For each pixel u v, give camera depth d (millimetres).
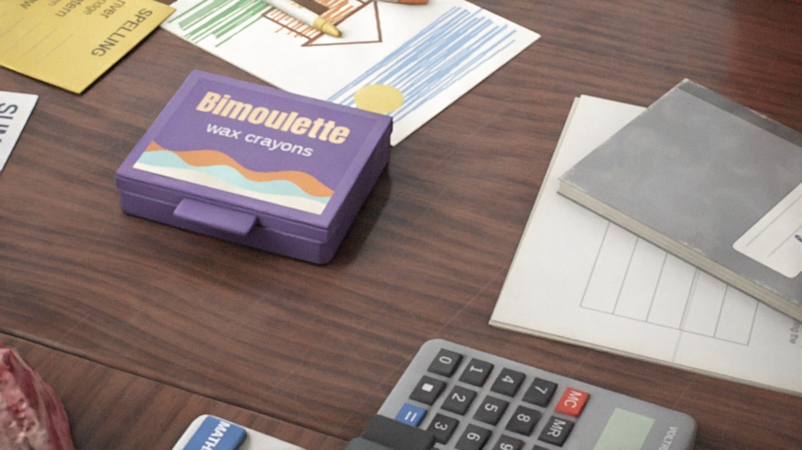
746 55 1193
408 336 984
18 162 1087
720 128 1110
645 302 1007
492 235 1049
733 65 1184
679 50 1195
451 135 1119
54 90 1142
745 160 1086
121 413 935
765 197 1061
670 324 994
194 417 934
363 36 1194
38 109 1127
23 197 1062
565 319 994
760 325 996
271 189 1027
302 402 944
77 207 1057
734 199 1058
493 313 998
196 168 1039
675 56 1190
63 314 989
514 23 1213
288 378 957
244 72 1162
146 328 983
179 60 1170
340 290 1010
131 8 1208
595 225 1055
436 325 991
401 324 991
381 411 924
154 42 1184
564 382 938
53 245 1031
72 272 1015
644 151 1090
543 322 992
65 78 1146
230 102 1087
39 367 958
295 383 955
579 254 1035
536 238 1045
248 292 1007
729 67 1182
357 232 1048
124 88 1146
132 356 966
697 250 1023
